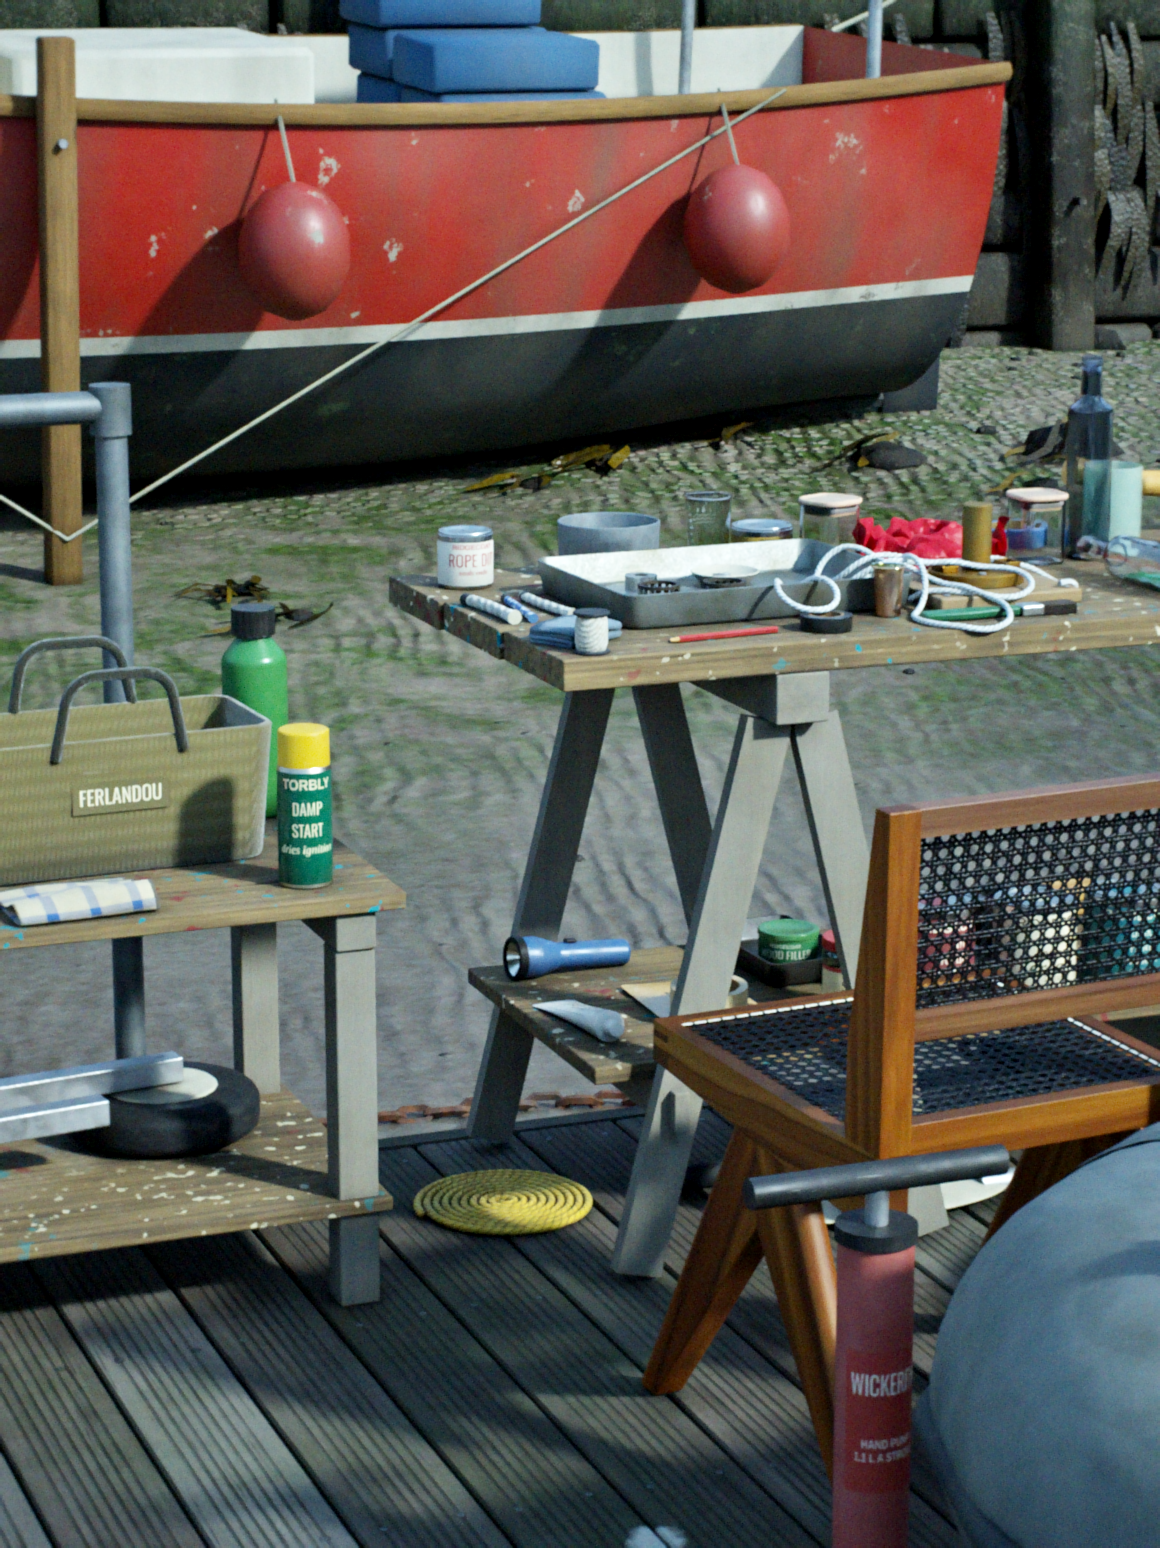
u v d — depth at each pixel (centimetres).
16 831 412.0
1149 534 492.4
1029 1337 247.5
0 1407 392.8
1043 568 465.2
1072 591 439.9
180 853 421.6
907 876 337.2
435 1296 427.4
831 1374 357.4
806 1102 359.3
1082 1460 235.7
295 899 407.8
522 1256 438.5
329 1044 416.8
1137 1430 233.5
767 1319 417.9
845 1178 318.3
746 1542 359.4
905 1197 345.8
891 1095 342.2
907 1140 344.3
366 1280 422.0
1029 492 469.5
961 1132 355.8
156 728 436.0
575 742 469.4
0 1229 408.9
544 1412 392.9
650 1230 427.9
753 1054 375.4
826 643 416.5
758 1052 376.1
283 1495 370.3
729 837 420.3
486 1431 386.3
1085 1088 364.2
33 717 429.2
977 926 468.8
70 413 439.1
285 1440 385.0
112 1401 395.2
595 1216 452.1
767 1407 392.6
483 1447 382.2
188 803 420.2
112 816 416.5
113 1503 368.4
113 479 443.0
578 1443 383.7
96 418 440.9
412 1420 390.1
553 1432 386.1
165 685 414.2
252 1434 385.5
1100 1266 249.2
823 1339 358.1
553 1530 362.0
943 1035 348.9
